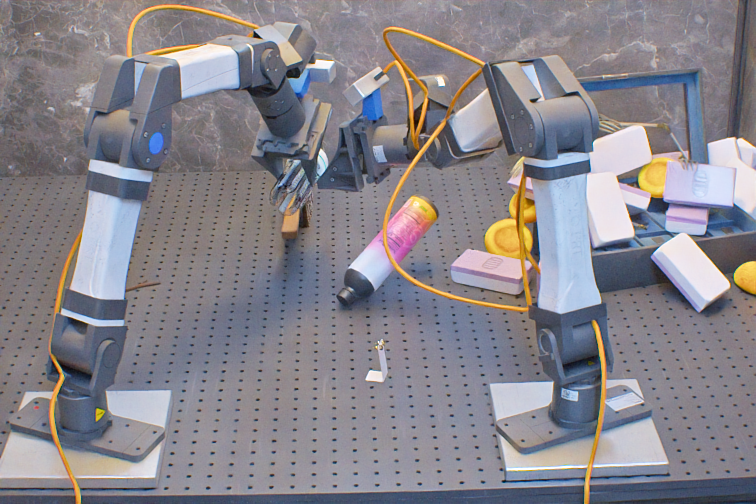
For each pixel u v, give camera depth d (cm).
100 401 160.5
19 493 155.0
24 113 241.9
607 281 200.8
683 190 210.5
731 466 158.5
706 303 193.2
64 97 240.8
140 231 224.4
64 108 241.7
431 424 168.7
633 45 239.5
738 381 176.8
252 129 244.6
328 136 245.6
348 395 175.4
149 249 217.6
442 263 211.6
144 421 166.4
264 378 179.5
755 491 157.5
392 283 205.1
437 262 211.7
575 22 237.4
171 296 201.8
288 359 184.2
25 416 165.5
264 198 236.1
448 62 240.1
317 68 191.2
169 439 165.9
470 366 181.9
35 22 234.5
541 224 159.1
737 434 165.0
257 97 179.9
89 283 157.4
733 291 201.2
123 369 181.9
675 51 240.1
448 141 174.1
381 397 174.8
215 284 205.4
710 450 161.9
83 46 236.8
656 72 218.3
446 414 170.8
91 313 157.1
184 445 164.7
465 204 232.7
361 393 175.8
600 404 153.7
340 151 187.9
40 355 185.4
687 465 159.0
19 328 192.7
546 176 154.3
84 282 157.8
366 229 223.5
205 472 159.3
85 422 160.1
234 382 178.6
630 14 236.9
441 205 232.4
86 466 157.2
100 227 156.9
